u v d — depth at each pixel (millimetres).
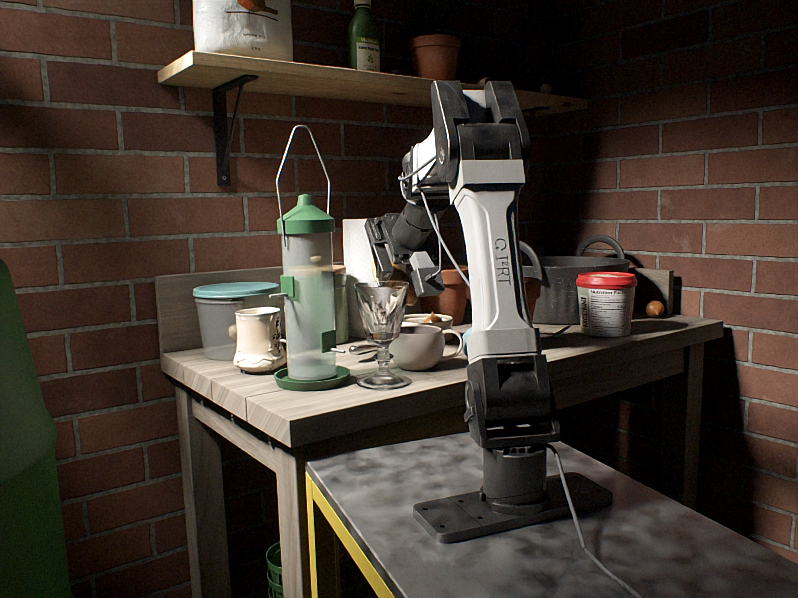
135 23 1128
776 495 1363
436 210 997
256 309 1070
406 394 898
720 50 1363
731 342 1411
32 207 1063
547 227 1792
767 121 1303
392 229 1090
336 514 697
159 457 1228
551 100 1502
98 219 1125
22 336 772
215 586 1244
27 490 718
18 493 703
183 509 1266
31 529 723
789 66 1258
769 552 567
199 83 1164
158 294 1179
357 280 1287
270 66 1093
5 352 716
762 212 1330
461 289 1386
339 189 1403
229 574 1259
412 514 661
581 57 1645
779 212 1303
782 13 1257
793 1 1239
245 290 1101
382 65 1436
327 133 1372
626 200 1585
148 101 1154
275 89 1244
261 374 1022
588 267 1335
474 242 684
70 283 1109
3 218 1040
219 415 1073
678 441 1419
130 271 1165
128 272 1164
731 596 504
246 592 1364
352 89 1266
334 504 701
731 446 1433
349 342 1255
